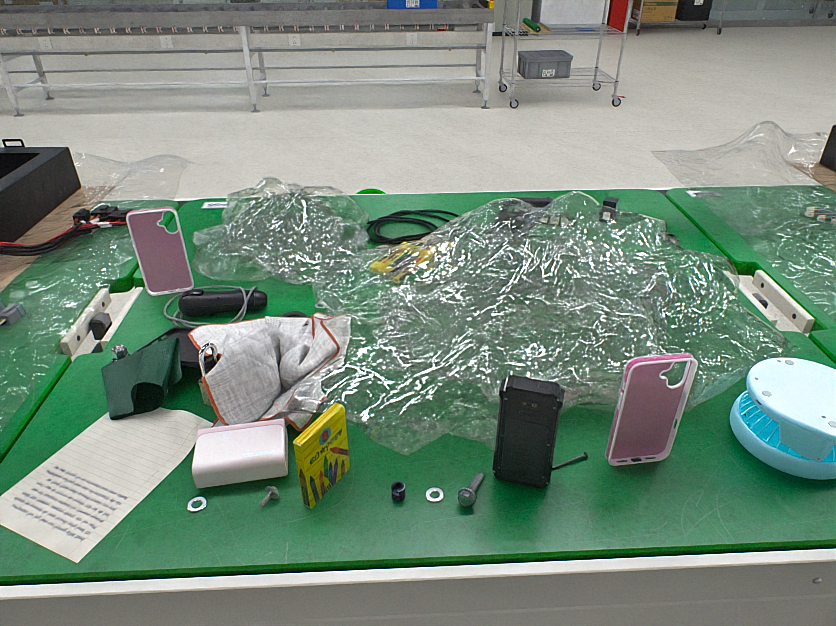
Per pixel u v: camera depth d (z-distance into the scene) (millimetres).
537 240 1198
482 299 1014
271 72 6283
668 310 983
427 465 707
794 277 1071
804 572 616
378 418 774
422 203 1356
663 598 630
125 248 1178
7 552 613
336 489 678
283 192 3526
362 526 637
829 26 8701
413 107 5094
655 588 619
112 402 783
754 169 3808
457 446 732
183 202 1396
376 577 594
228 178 3721
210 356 856
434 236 1216
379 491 676
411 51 7233
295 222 1275
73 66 6591
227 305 961
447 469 702
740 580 619
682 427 758
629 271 1092
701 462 709
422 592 604
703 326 944
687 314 973
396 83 5837
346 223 1269
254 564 600
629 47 7382
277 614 613
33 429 761
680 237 1206
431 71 6285
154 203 1364
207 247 1180
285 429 726
